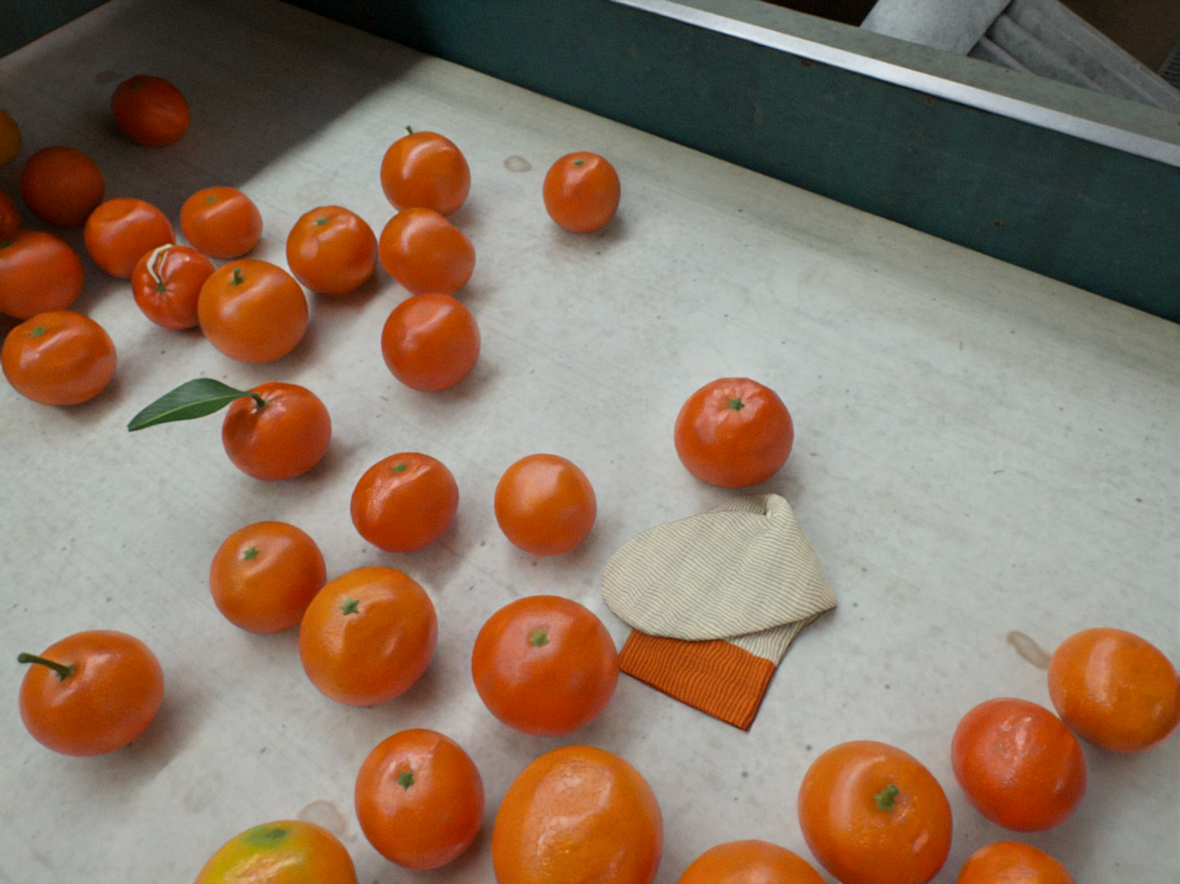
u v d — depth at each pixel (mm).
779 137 579
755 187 596
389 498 404
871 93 517
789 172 594
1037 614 396
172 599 430
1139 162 453
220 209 555
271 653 409
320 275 526
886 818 305
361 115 683
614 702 384
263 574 383
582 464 464
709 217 580
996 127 486
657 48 590
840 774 317
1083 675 339
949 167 520
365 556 438
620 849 298
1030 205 505
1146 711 326
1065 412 464
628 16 586
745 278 542
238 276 491
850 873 308
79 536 457
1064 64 552
